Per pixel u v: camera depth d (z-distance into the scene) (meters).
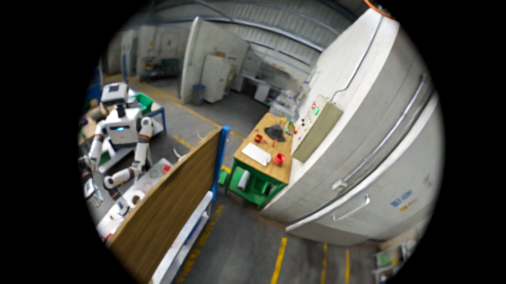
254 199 1.561
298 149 0.968
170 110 2.538
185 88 2.685
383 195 0.678
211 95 3.270
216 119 3.003
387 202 0.700
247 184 1.705
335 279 0.956
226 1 3.027
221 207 1.495
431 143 0.299
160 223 0.232
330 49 2.019
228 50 3.349
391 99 0.427
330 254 1.338
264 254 1.182
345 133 0.660
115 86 0.324
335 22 2.684
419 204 0.542
